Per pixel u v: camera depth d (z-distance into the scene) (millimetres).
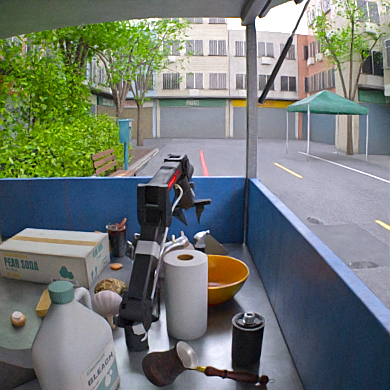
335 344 504
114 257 1428
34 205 1554
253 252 1384
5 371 569
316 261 639
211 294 966
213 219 1570
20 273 1130
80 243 1223
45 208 1557
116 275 1252
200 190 1544
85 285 1118
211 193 1547
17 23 1248
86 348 543
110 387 612
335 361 493
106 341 610
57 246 1181
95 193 1544
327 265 579
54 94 6863
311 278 663
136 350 794
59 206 1555
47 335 521
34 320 891
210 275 1184
